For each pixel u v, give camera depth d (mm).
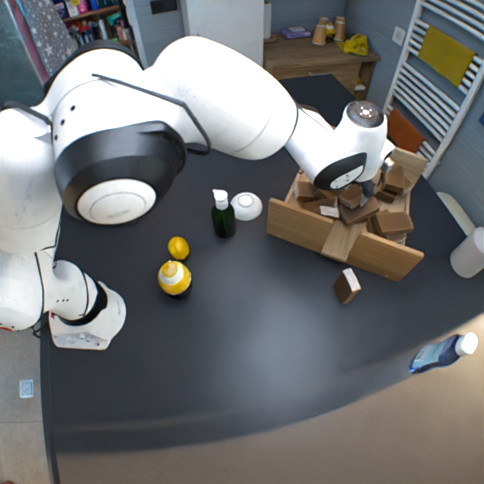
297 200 816
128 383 583
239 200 860
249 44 1455
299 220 711
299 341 642
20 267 364
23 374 1271
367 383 570
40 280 390
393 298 692
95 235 833
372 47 1619
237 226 845
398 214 719
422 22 1104
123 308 687
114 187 211
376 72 1665
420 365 529
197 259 783
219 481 455
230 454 492
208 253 793
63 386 566
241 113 274
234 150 322
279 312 688
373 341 629
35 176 241
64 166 202
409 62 1363
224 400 565
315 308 690
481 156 1083
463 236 792
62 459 457
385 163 616
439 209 859
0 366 1280
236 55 268
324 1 1655
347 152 475
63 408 533
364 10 1557
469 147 1141
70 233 839
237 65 260
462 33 975
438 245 779
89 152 200
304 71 1552
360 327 653
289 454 488
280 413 544
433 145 1375
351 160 478
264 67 1593
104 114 217
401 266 659
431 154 1407
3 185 227
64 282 466
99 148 202
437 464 429
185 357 625
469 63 931
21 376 1262
